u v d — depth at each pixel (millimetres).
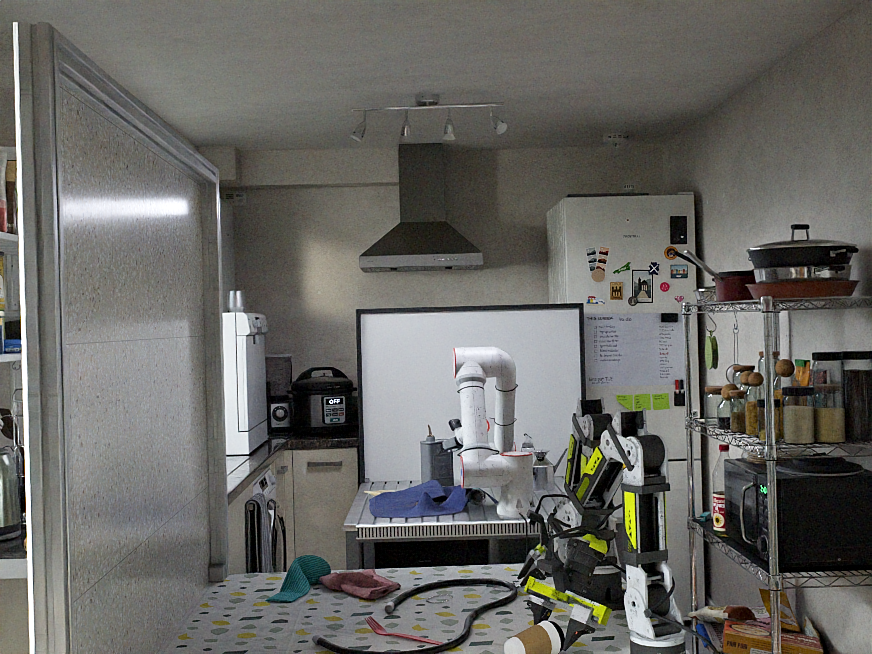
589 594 2295
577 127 4987
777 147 3825
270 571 3919
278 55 3515
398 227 5256
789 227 3725
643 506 1857
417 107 4203
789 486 2920
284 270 5531
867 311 3101
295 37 3302
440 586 2504
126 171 1917
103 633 1691
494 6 3033
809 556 2921
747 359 4238
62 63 1438
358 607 2346
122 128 1897
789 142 3702
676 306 4811
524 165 5558
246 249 5527
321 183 5396
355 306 5539
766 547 2956
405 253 5074
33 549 1376
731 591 4544
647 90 4214
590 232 4803
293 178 5392
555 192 5561
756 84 4037
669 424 4810
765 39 3479
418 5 3004
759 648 3301
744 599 4363
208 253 2657
